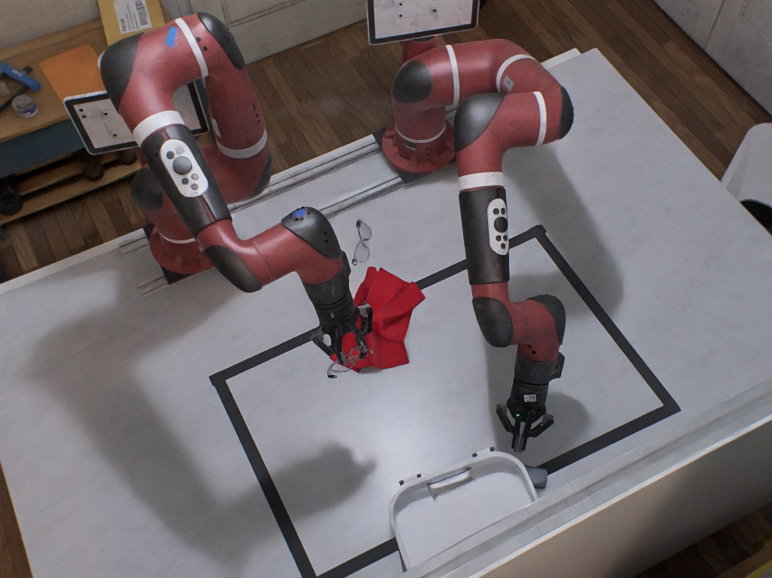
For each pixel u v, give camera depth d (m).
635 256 2.201
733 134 3.326
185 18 1.529
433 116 2.194
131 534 1.873
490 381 2.032
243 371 2.064
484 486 1.560
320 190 2.340
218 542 1.857
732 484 1.399
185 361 2.083
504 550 1.024
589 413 1.984
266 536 1.860
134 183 1.890
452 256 2.217
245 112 1.692
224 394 2.034
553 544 1.073
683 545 1.768
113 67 1.487
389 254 2.226
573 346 2.074
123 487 1.927
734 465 1.254
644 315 2.112
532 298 1.757
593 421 1.974
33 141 2.895
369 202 2.314
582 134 2.413
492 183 1.663
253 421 1.997
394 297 2.132
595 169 2.349
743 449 1.179
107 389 2.051
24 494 1.927
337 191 2.337
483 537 1.032
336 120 3.429
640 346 2.069
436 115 2.202
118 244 2.228
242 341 2.106
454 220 2.276
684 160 2.354
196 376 2.061
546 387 1.806
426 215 2.287
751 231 2.229
